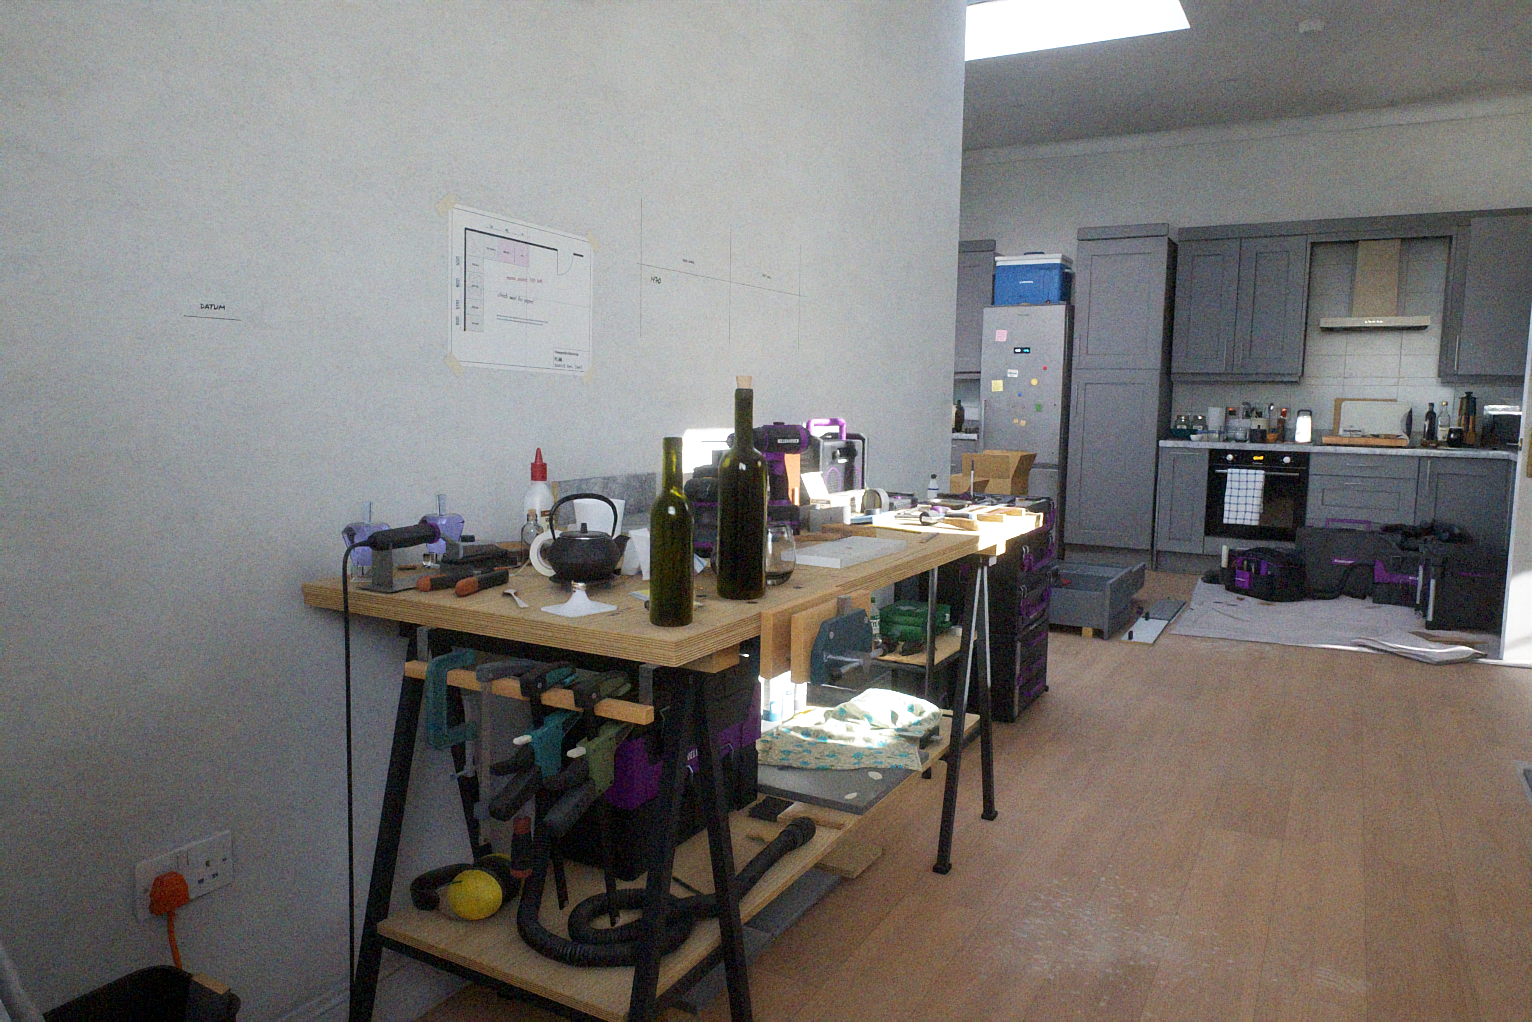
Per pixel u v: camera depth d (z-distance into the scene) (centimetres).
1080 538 749.0
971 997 205.9
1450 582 547.1
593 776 134.4
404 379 185.6
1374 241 675.0
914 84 380.2
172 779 153.1
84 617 140.9
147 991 146.0
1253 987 211.2
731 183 276.1
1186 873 261.8
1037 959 220.3
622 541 168.6
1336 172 704.4
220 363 155.4
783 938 227.1
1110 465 735.4
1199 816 298.0
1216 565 711.1
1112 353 728.5
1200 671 459.0
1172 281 732.5
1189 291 724.5
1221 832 287.2
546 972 157.8
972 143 794.8
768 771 238.2
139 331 144.8
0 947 81.2
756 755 224.6
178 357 149.8
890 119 363.5
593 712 135.0
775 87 292.9
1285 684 440.0
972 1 592.8
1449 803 311.0
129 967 149.4
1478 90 640.4
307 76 164.9
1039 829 287.1
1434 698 422.7
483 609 149.4
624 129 235.3
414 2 182.1
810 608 154.3
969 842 277.9
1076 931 232.2
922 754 251.4
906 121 376.0
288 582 167.9
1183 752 352.3
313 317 168.7
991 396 761.6
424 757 195.5
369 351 178.6
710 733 156.9
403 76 181.1
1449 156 673.0
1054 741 361.4
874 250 359.0
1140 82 635.9
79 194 136.9
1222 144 736.8
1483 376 648.3
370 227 177.1
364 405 178.5
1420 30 539.9
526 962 160.5
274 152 160.8
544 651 163.5
